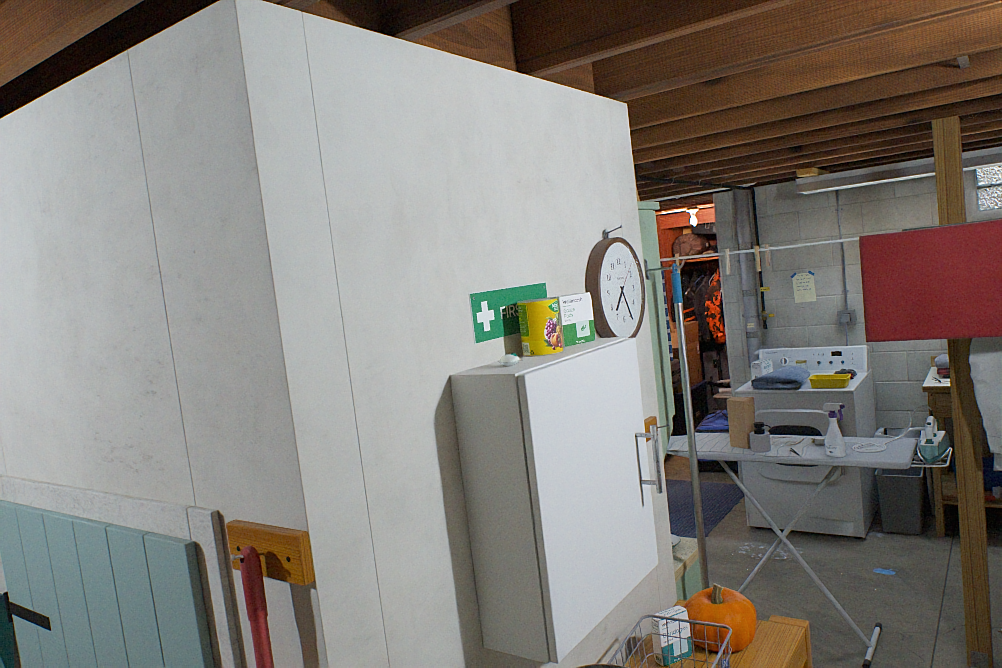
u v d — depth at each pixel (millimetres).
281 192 961
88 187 1180
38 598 1432
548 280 1502
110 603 1255
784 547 4336
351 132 1070
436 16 1111
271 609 1041
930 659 3036
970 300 2056
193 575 1098
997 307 2024
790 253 5085
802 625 1736
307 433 976
